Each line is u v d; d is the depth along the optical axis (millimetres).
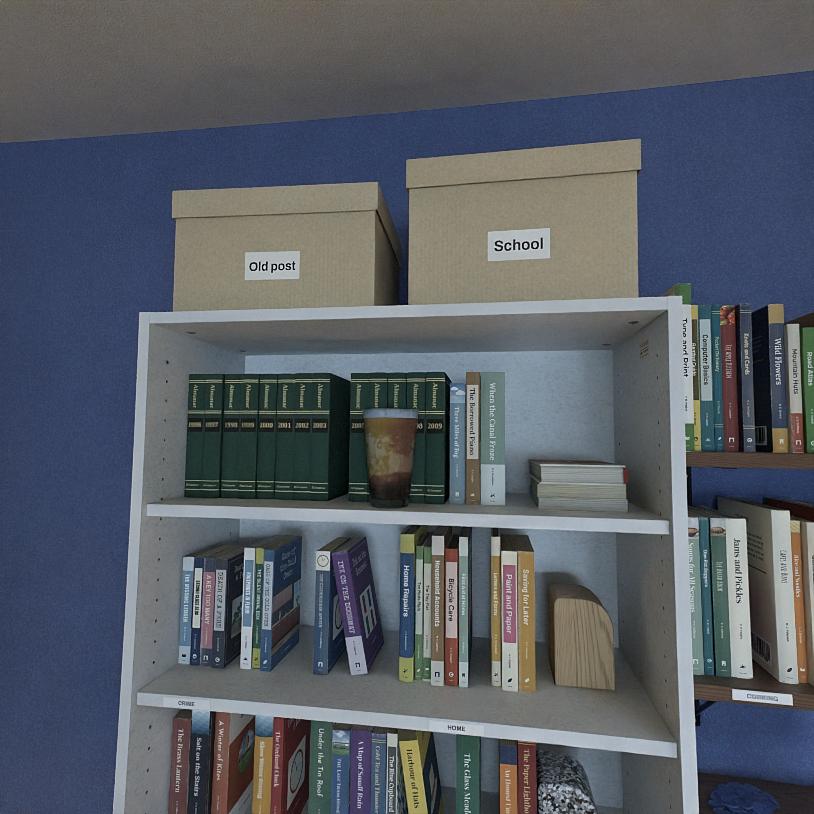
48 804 1146
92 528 1174
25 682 1174
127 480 1169
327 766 843
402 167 1118
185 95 1084
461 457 841
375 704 756
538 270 757
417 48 946
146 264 1197
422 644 835
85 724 1145
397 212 1113
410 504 828
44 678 1167
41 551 1189
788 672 760
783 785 925
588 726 707
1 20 906
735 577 782
